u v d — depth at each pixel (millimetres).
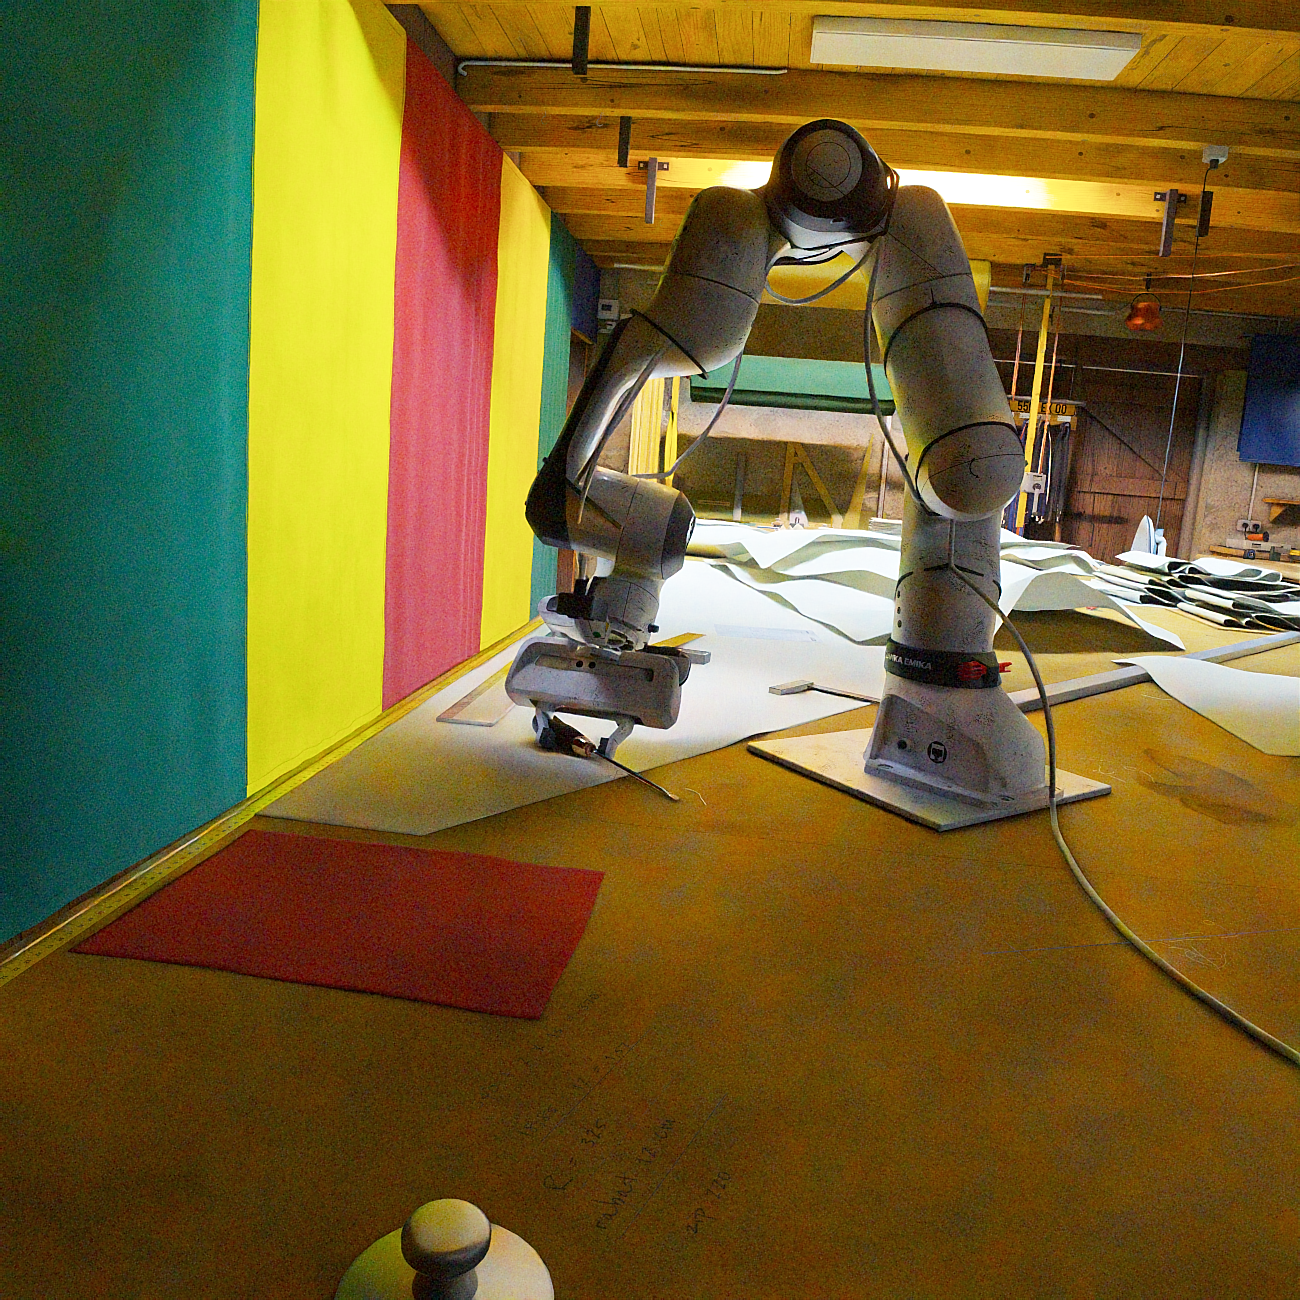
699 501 8078
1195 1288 396
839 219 966
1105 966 682
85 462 2072
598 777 1020
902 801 989
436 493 4396
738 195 1009
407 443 3966
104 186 2038
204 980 580
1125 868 870
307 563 3198
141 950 606
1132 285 6855
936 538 1091
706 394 6780
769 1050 556
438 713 1222
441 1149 454
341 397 3275
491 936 664
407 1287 348
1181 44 3551
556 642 1120
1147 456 7850
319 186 2997
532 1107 490
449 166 4141
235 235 2565
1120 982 660
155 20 2122
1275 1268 408
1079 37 3528
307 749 3318
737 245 1008
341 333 3234
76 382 2020
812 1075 534
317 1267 379
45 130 1841
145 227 2187
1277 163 4479
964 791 1007
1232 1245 421
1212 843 950
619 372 1047
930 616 1052
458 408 4592
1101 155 4560
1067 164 4584
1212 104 3975
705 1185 444
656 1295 380
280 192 2776
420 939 651
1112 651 2146
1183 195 5092
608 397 1058
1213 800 1093
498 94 4275
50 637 2009
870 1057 555
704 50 4012
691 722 1268
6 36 1709
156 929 633
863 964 664
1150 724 1455
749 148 4725
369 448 3610
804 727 1291
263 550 2863
